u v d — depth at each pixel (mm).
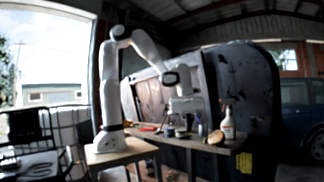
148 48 707
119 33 612
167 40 5689
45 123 1036
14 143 442
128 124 1562
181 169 1564
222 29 5649
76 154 1257
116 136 701
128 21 3610
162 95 1363
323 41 2757
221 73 911
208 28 5935
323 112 1442
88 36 2790
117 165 590
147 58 763
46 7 1449
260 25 4825
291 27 4152
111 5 3293
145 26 4350
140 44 694
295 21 4000
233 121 820
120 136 719
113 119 701
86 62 2845
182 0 3943
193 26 5960
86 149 700
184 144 848
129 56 4056
